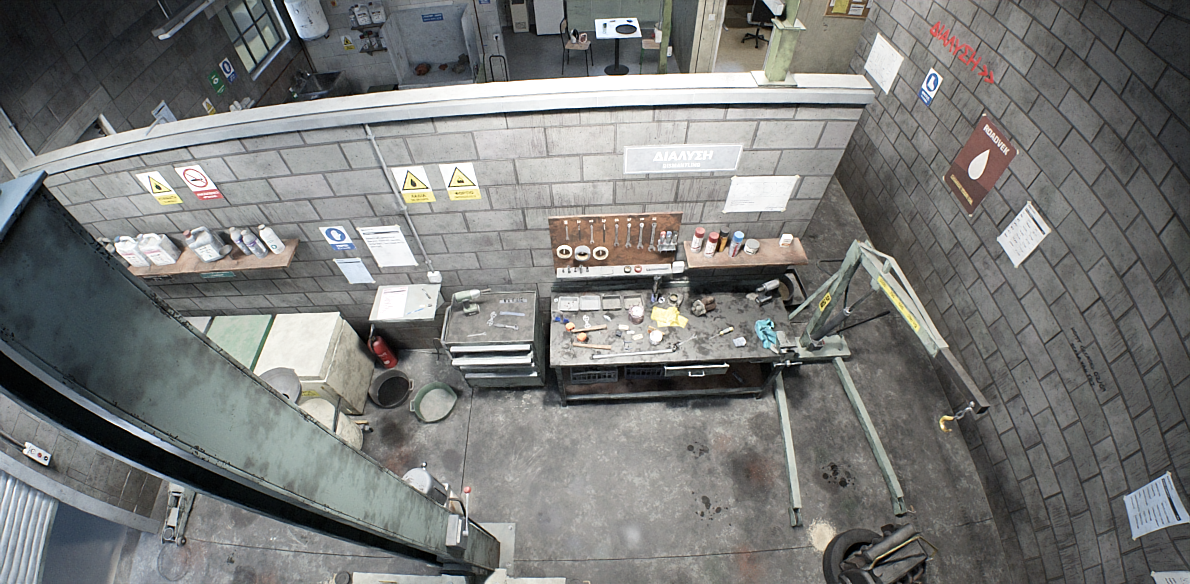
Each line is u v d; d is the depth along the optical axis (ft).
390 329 13.486
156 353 2.246
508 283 11.697
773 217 9.838
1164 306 5.740
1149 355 6.114
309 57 20.665
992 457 10.569
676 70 24.347
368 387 13.472
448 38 20.323
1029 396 9.455
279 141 7.991
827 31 20.312
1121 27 5.784
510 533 11.076
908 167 13.893
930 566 9.865
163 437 2.241
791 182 9.002
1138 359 6.411
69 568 10.103
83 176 8.231
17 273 1.447
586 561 10.644
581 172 8.822
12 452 7.276
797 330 14.205
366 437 12.769
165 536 10.720
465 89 7.656
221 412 2.715
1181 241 5.233
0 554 6.050
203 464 2.617
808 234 16.644
